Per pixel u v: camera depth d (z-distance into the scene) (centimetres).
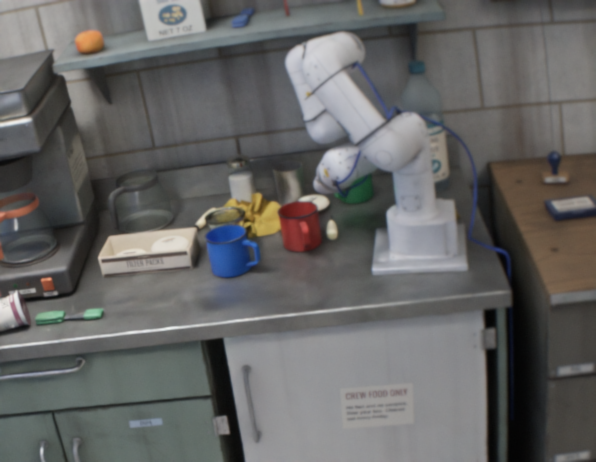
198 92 238.1
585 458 196.6
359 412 204.8
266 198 240.5
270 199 239.5
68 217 231.7
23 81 203.6
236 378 205.6
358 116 178.5
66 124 225.5
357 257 204.4
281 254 213.1
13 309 206.7
